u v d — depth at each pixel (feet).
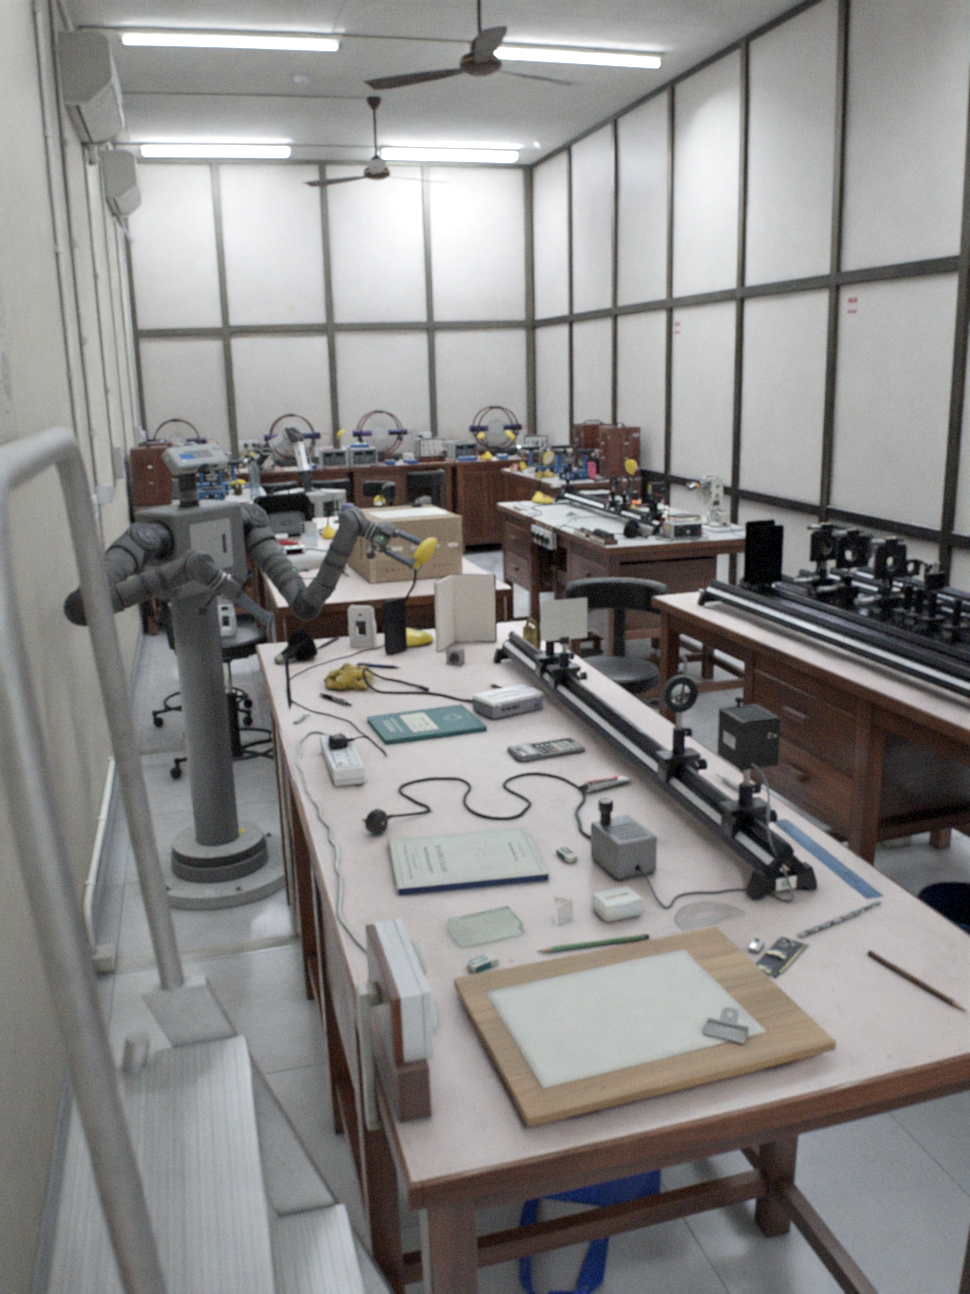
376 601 12.958
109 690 2.840
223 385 31.532
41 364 10.864
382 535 11.055
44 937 1.567
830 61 17.361
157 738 16.860
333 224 31.243
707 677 19.306
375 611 13.080
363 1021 4.052
